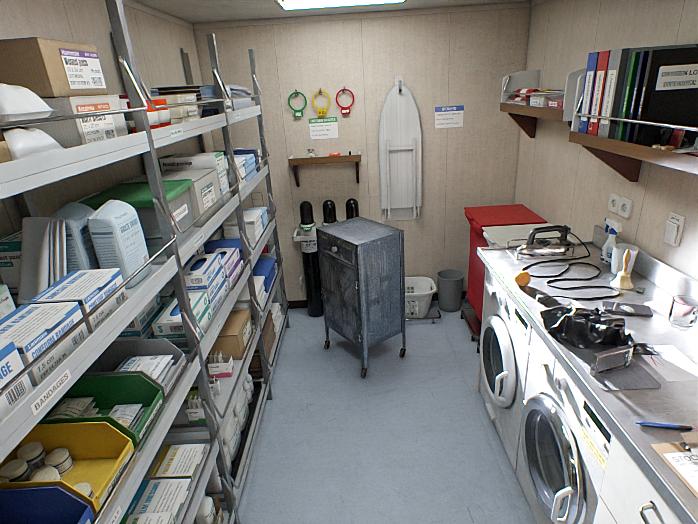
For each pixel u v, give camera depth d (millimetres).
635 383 1243
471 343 3110
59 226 1129
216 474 1854
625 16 1934
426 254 3582
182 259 1443
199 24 2923
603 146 1622
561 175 2612
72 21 1648
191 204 1726
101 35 1838
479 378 2584
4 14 1322
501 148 3257
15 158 826
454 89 3096
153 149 1274
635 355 1368
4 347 755
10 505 941
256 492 2062
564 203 2594
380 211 3438
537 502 1794
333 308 2921
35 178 799
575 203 2465
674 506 904
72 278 1088
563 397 1503
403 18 2923
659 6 1723
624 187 2009
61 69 986
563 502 1452
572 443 1425
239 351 2188
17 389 779
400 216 3451
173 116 1597
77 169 922
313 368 2944
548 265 2044
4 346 756
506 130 3207
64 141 998
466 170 3318
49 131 989
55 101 965
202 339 1686
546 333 1491
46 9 1508
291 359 3057
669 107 1441
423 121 3178
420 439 2307
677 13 1632
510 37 2971
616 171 1900
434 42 2980
